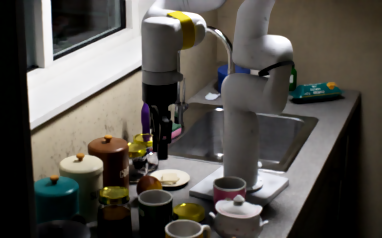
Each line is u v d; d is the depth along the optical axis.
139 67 2.279
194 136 2.440
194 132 2.438
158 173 2.012
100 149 1.839
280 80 1.774
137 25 2.533
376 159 2.859
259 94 1.785
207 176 2.019
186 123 2.438
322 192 2.405
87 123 1.985
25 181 0.884
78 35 3.241
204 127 2.531
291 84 2.789
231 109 1.836
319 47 2.836
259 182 1.916
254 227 1.600
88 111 1.984
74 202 1.614
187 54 2.678
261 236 1.681
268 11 1.821
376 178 2.879
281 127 2.512
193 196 1.893
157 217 1.647
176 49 1.466
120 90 2.164
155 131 1.492
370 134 2.844
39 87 1.937
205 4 1.619
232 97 1.825
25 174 0.882
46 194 1.581
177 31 1.455
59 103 1.804
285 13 2.854
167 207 1.653
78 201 1.640
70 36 3.258
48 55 2.001
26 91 0.866
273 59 1.769
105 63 2.180
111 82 2.057
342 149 2.778
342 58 2.812
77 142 1.941
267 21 1.830
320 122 2.454
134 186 1.953
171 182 1.956
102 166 1.754
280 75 1.772
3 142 0.830
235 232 1.603
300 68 2.887
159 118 1.476
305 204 1.875
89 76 2.042
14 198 0.863
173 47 1.453
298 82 2.905
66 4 3.224
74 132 1.920
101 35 2.369
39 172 1.770
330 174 2.538
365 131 2.849
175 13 1.509
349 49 2.792
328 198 2.559
